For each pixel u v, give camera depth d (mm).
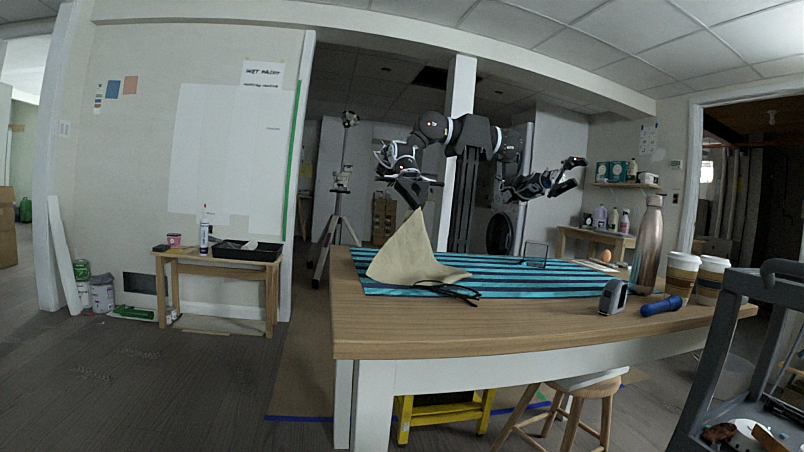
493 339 436
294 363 1628
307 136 5770
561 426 1261
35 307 1464
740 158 3219
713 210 3634
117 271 1836
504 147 1160
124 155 1764
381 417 457
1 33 1364
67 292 1516
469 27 2031
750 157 2955
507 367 508
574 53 2118
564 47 2063
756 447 395
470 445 1143
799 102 1924
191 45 1777
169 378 1257
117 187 1776
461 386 492
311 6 1846
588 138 3526
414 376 471
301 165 5812
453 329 459
